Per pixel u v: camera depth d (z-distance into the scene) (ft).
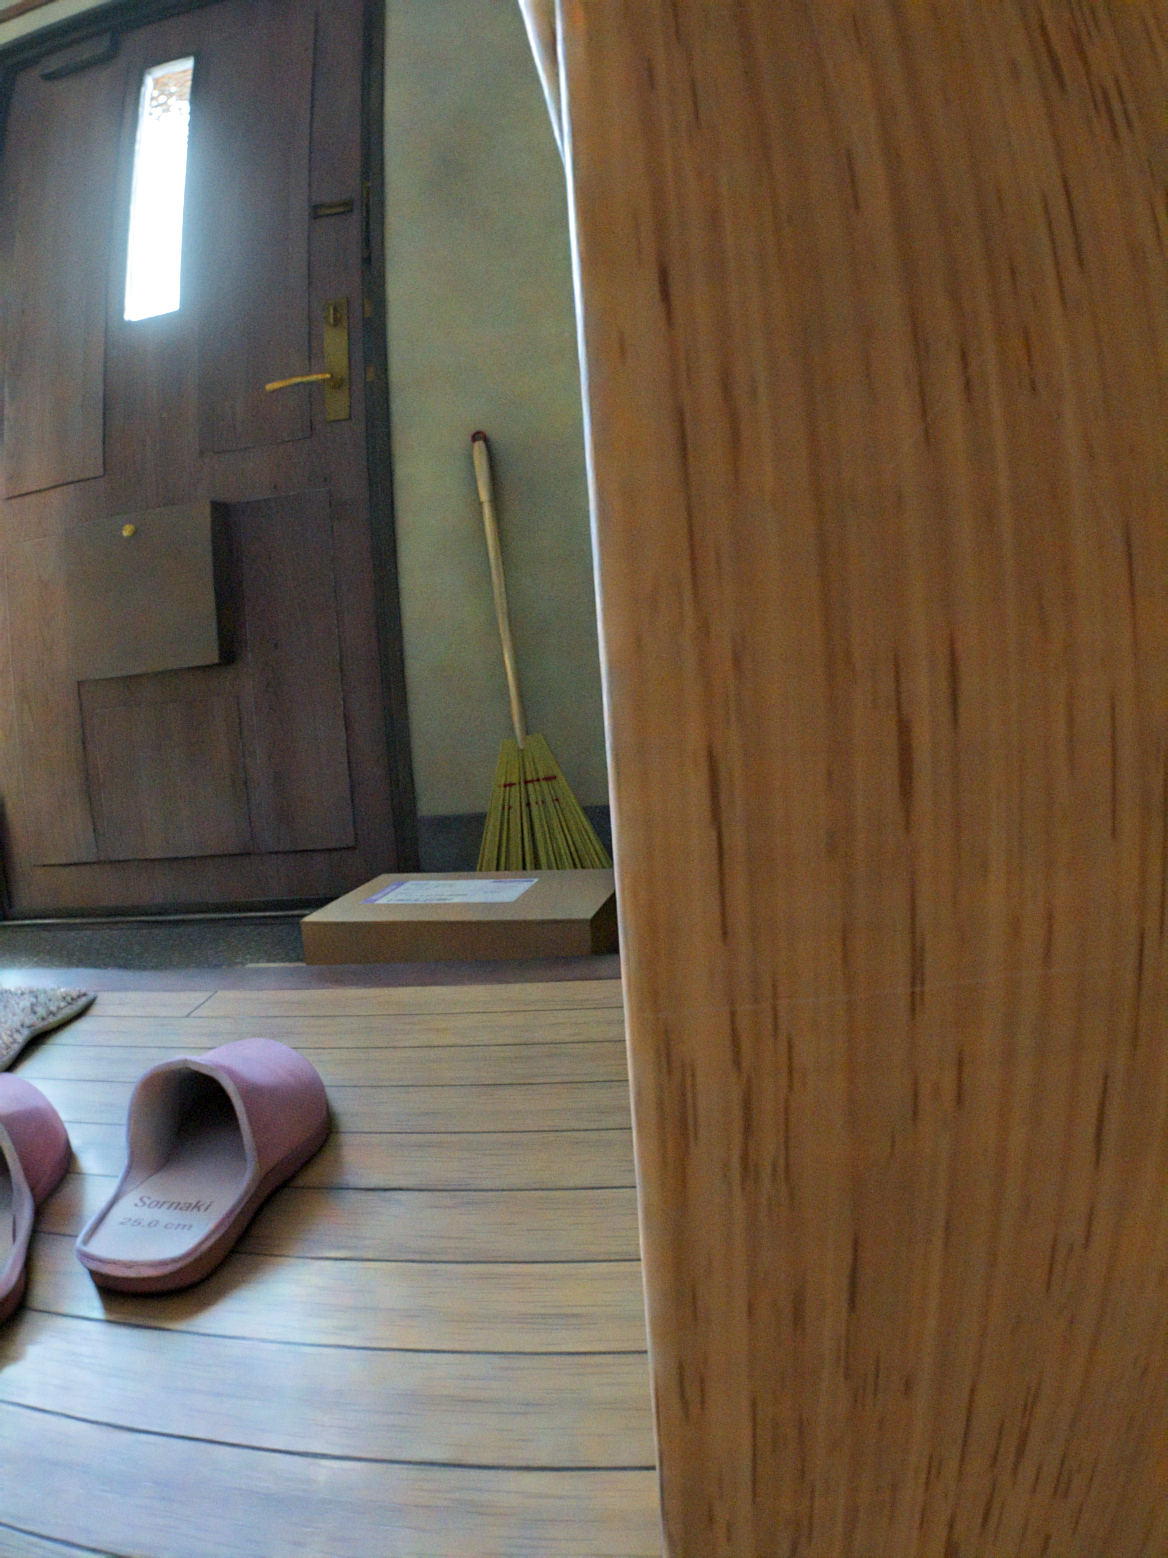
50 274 6.115
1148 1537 0.344
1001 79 0.260
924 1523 0.344
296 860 6.719
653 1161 0.323
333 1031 2.759
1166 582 0.285
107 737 6.638
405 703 6.257
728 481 0.288
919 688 0.295
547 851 5.959
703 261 0.277
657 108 0.269
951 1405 0.334
